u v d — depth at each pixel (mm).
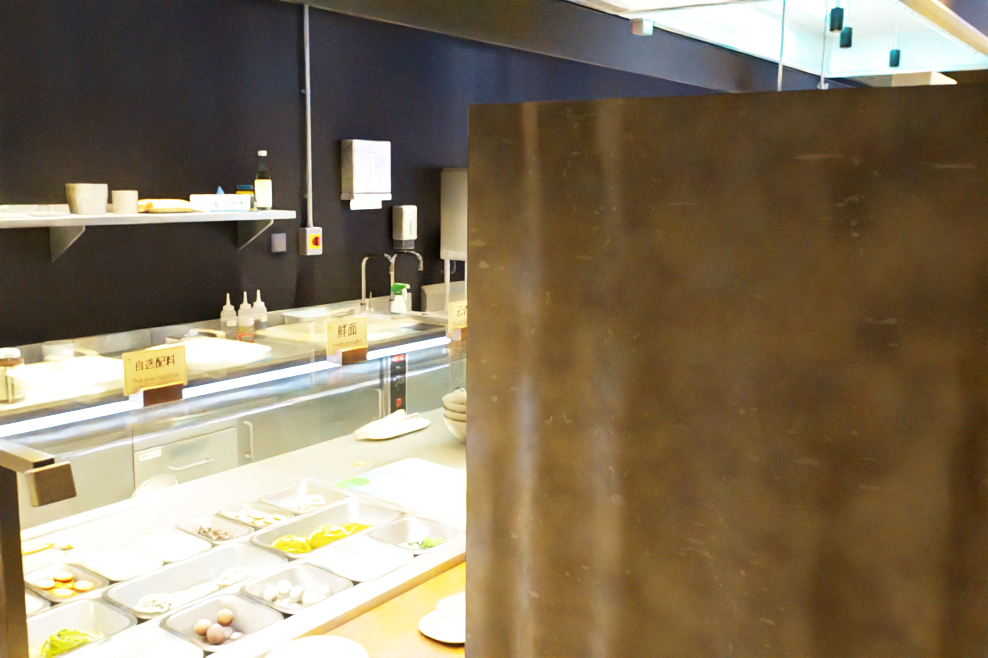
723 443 1053
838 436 969
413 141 5140
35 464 1000
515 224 1177
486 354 1222
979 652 924
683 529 1100
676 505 1100
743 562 1049
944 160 881
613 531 1140
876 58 5712
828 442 974
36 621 1570
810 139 949
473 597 1282
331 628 1589
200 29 3984
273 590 1716
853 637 993
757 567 1038
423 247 5300
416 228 5235
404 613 1650
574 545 1190
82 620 1630
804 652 1012
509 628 1264
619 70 6864
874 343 943
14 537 1080
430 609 1667
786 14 5080
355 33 4708
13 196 3424
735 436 1040
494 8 5524
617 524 1134
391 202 5049
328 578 1747
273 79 4324
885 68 5689
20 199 3445
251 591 1710
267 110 4315
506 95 5783
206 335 4148
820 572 994
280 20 4321
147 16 3780
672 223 1058
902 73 910
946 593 927
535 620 1221
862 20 5238
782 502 1010
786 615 1021
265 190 4086
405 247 5057
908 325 919
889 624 967
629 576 1137
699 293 1050
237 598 1651
